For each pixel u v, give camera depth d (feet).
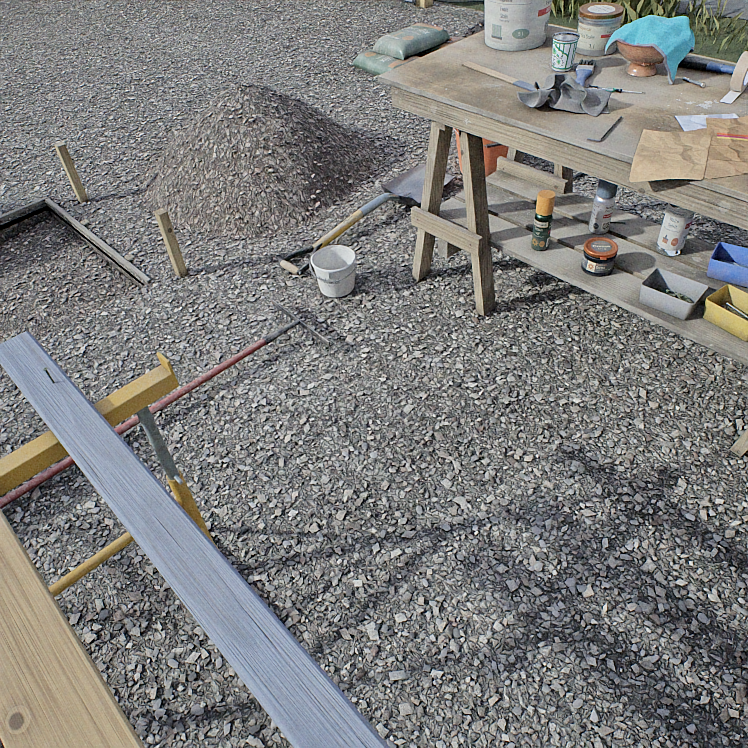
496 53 6.915
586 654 4.940
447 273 8.550
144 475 3.374
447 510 5.940
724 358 7.083
